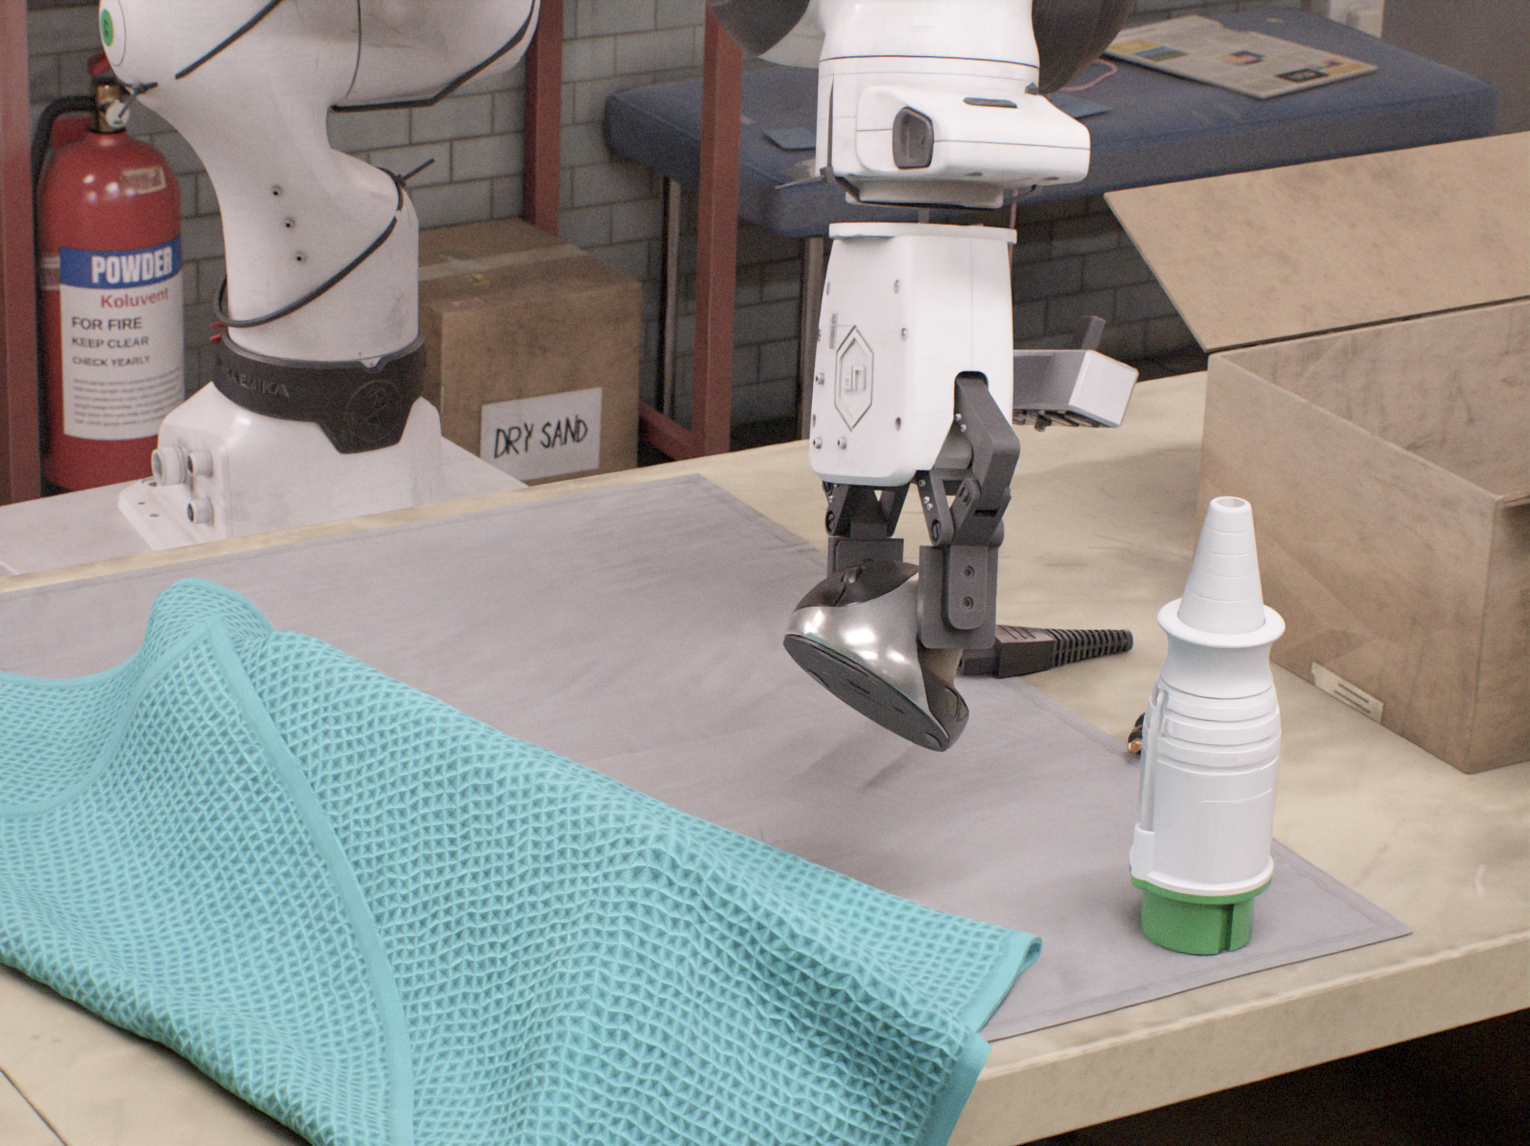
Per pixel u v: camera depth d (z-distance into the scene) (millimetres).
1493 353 2107
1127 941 1738
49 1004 1660
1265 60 4873
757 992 1592
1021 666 1985
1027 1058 1646
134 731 1780
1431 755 1921
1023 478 2230
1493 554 1864
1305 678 1995
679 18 4772
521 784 1627
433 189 4688
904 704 1694
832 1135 1598
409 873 1646
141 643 1988
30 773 1846
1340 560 1956
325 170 2429
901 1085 1598
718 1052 1581
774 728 1922
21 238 3999
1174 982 1706
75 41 4415
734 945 1587
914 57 1695
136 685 1783
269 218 2442
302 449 2492
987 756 1902
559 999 1567
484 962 1607
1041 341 5187
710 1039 1580
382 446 2503
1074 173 1663
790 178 4445
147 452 4425
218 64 2379
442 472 2587
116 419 4398
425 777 1658
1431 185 2147
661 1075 1564
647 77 4778
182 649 1771
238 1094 1583
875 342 1706
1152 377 5207
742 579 2085
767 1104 1586
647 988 1566
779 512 2173
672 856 1574
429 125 4659
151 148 4368
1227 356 2021
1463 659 1891
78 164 4323
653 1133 1561
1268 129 4717
